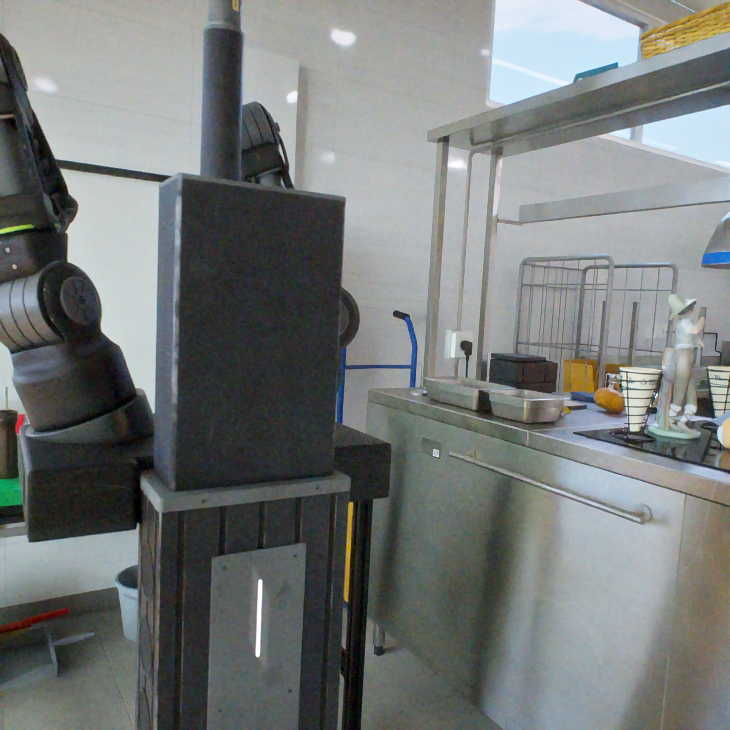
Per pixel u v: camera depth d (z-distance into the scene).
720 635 1.112
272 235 0.695
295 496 0.726
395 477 1.955
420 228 2.920
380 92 2.731
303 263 0.717
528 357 2.132
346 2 2.601
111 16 2.152
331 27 2.578
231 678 0.711
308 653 0.760
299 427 0.738
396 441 1.949
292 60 2.448
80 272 0.827
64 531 0.692
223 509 0.692
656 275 3.883
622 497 1.276
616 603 1.290
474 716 1.848
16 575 2.190
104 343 0.849
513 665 1.537
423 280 2.962
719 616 1.113
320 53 2.566
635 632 1.254
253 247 0.686
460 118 2.970
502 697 1.570
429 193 2.925
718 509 1.113
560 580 1.412
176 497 0.658
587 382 3.015
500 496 1.569
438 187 2.106
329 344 0.745
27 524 0.677
